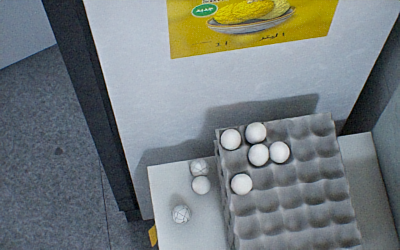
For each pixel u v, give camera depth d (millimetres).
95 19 1302
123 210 2436
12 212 2637
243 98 1735
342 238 1605
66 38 1347
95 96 1594
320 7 1392
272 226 1614
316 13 1411
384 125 1773
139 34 1376
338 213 1624
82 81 1517
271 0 1339
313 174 1646
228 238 1767
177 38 1413
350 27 1489
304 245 1597
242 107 1785
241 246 1574
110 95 1601
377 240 1795
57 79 2806
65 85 2798
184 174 1849
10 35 2558
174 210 1769
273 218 1608
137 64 1487
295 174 1631
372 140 1879
